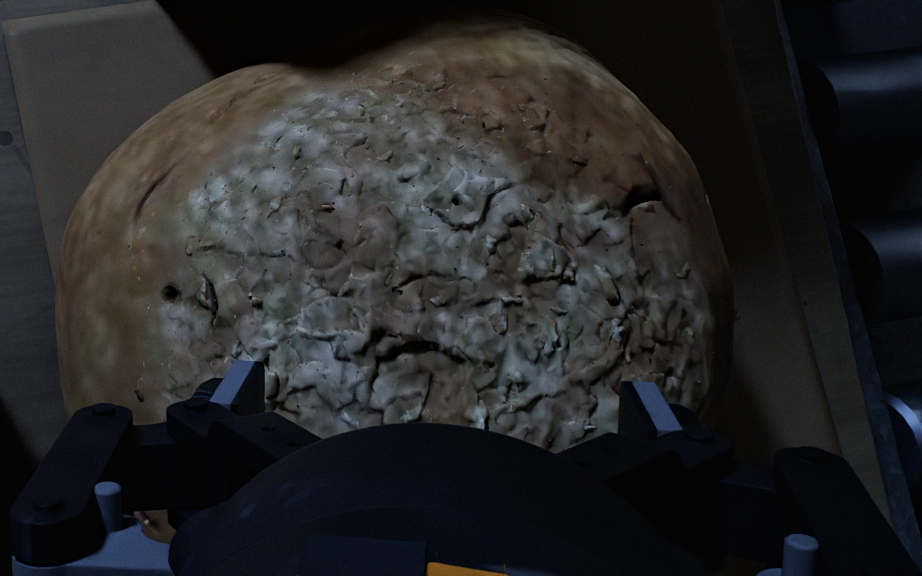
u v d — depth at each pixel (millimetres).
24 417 393
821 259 477
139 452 230
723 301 365
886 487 496
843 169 1574
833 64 532
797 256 475
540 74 359
